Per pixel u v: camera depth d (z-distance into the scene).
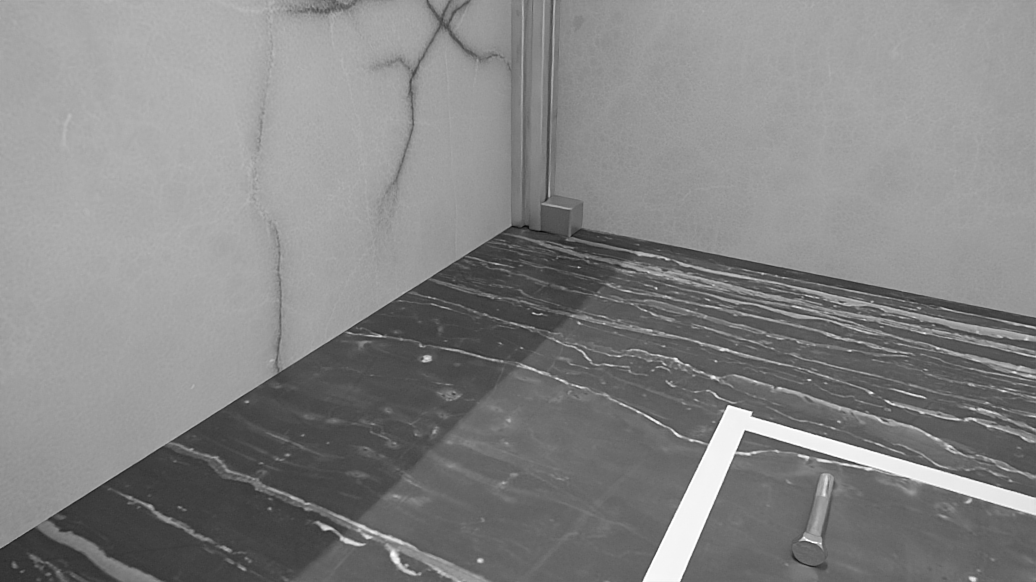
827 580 0.402
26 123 0.374
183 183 0.464
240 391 0.550
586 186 0.857
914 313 0.692
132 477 0.469
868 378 0.588
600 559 0.413
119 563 0.405
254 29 0.485
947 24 0.627
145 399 0.477
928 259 0.712
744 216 0.781
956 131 0.656
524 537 0.427
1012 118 0.632
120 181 0.426
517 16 0.768
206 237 0.490
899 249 0.721
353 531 0.429
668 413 0.540
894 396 0.565
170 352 0.485
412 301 0.699
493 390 0.564
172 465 0.480
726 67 0.727
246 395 0.553
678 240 0.829
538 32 0.764
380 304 0.683
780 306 0.701
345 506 0.448
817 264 0.765
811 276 0.764
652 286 0.737
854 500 0.459
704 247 0.818
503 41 0.769
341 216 0.606
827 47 0.677
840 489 0.468
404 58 0.631
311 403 0.545
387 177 0.648
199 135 0.467
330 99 0.563
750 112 0.734
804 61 0.691
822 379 0.585
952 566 0.412
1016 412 0.548
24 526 0.423
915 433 0.523
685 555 0.416
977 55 0.626
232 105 0.484
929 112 0.660
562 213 0.844
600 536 0.429
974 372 0.598
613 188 0.841
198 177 0.473
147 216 0.447
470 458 0.491
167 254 0.466
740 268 0.780
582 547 0.421
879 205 0.713
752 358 0.613
